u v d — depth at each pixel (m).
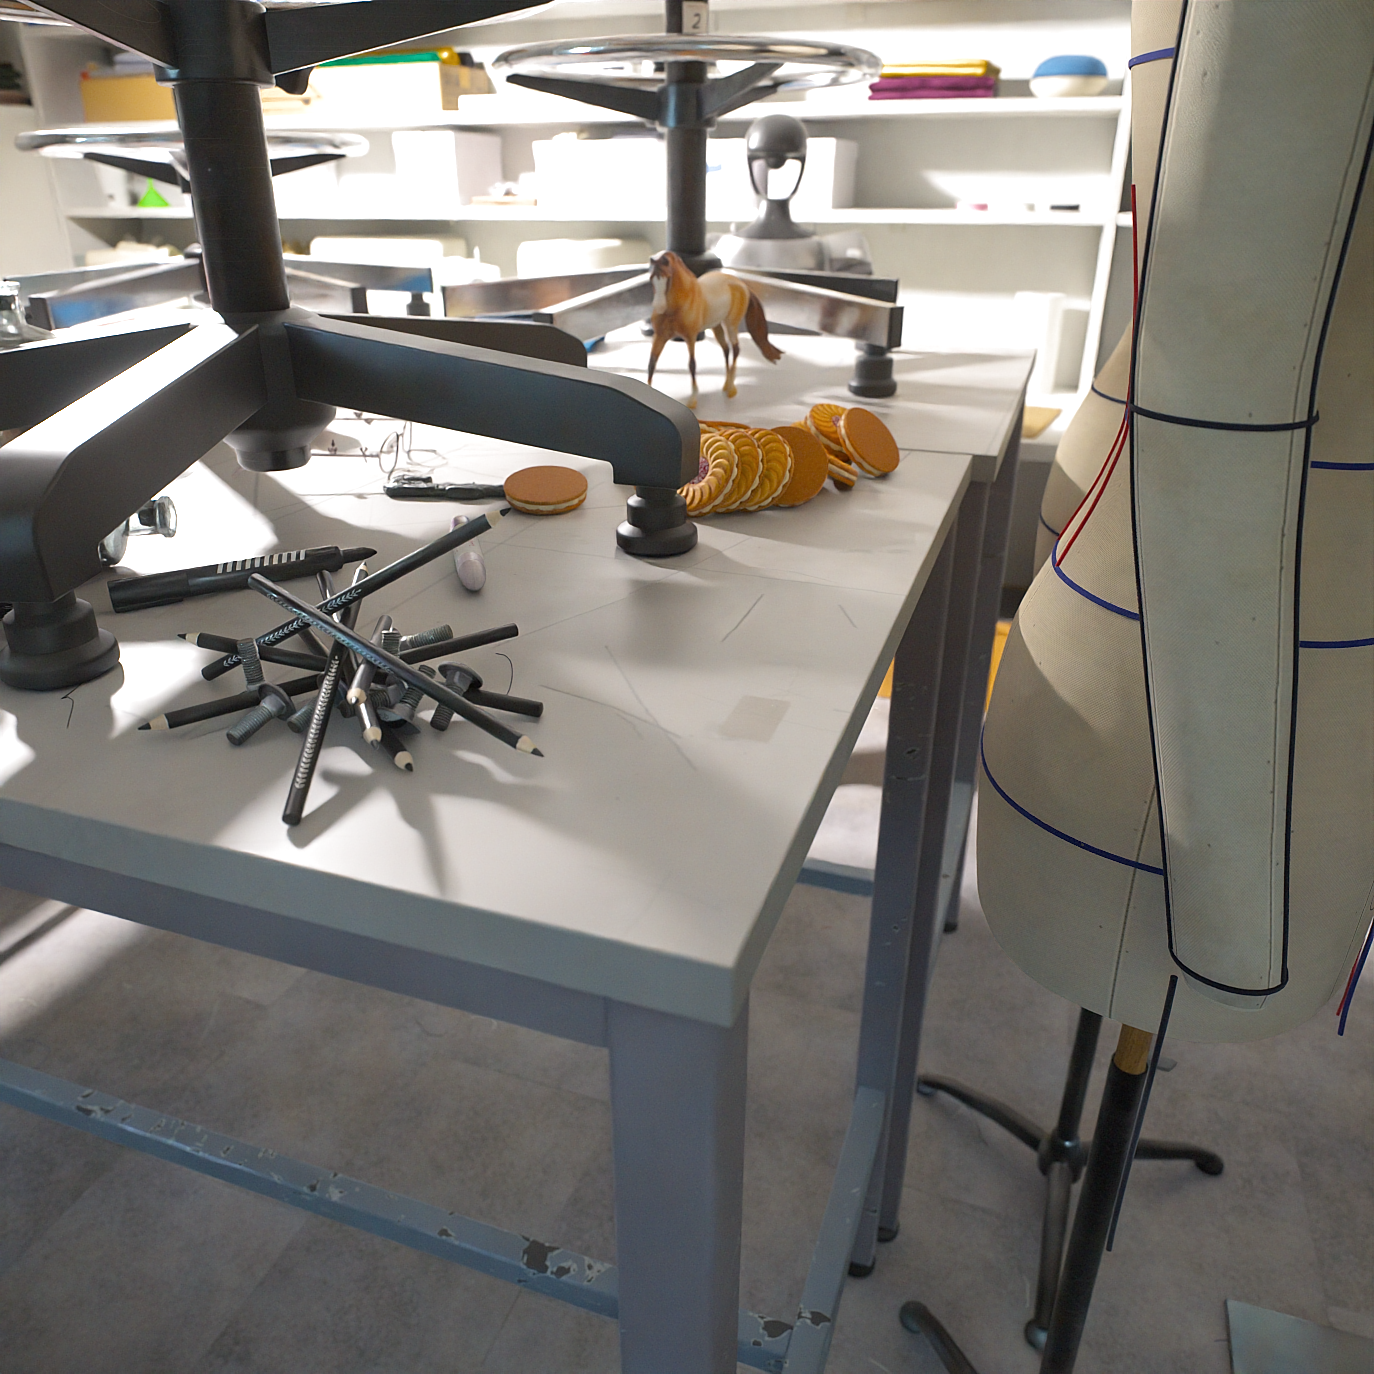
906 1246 1.340
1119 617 0.558
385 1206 1.042
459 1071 1.608
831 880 1.553
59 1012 1.721
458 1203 1.398
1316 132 0.382
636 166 2.605
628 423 0.639
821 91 2.643
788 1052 1.642
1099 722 0.564
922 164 2.632
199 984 1.782
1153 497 0.455
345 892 0.362
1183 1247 1.337
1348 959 0.606
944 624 0.954
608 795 0.407
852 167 2.635
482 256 3.112
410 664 0.496
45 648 0.487
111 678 0.504
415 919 0.356
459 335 0.838
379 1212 1.036
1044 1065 1.616
